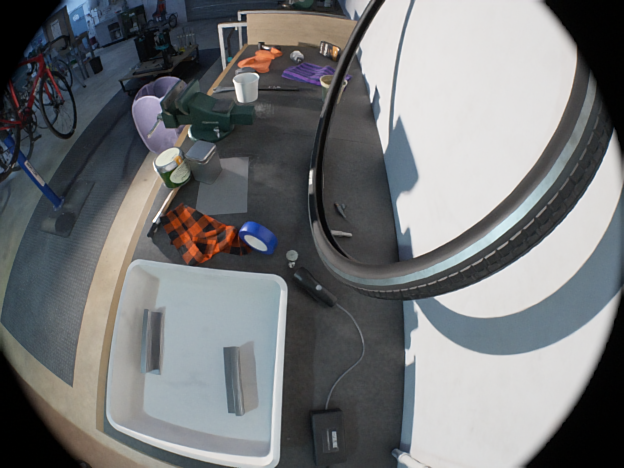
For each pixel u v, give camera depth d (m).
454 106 0.316
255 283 0.431
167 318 0.412
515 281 0.186
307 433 0.328
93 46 4.080
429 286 0.169
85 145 1.848
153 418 0.302
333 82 0.602
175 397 0.335
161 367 0.360
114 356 0.311
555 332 0.116
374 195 0.602
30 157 1.754
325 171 0.631
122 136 1.904
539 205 0.089
